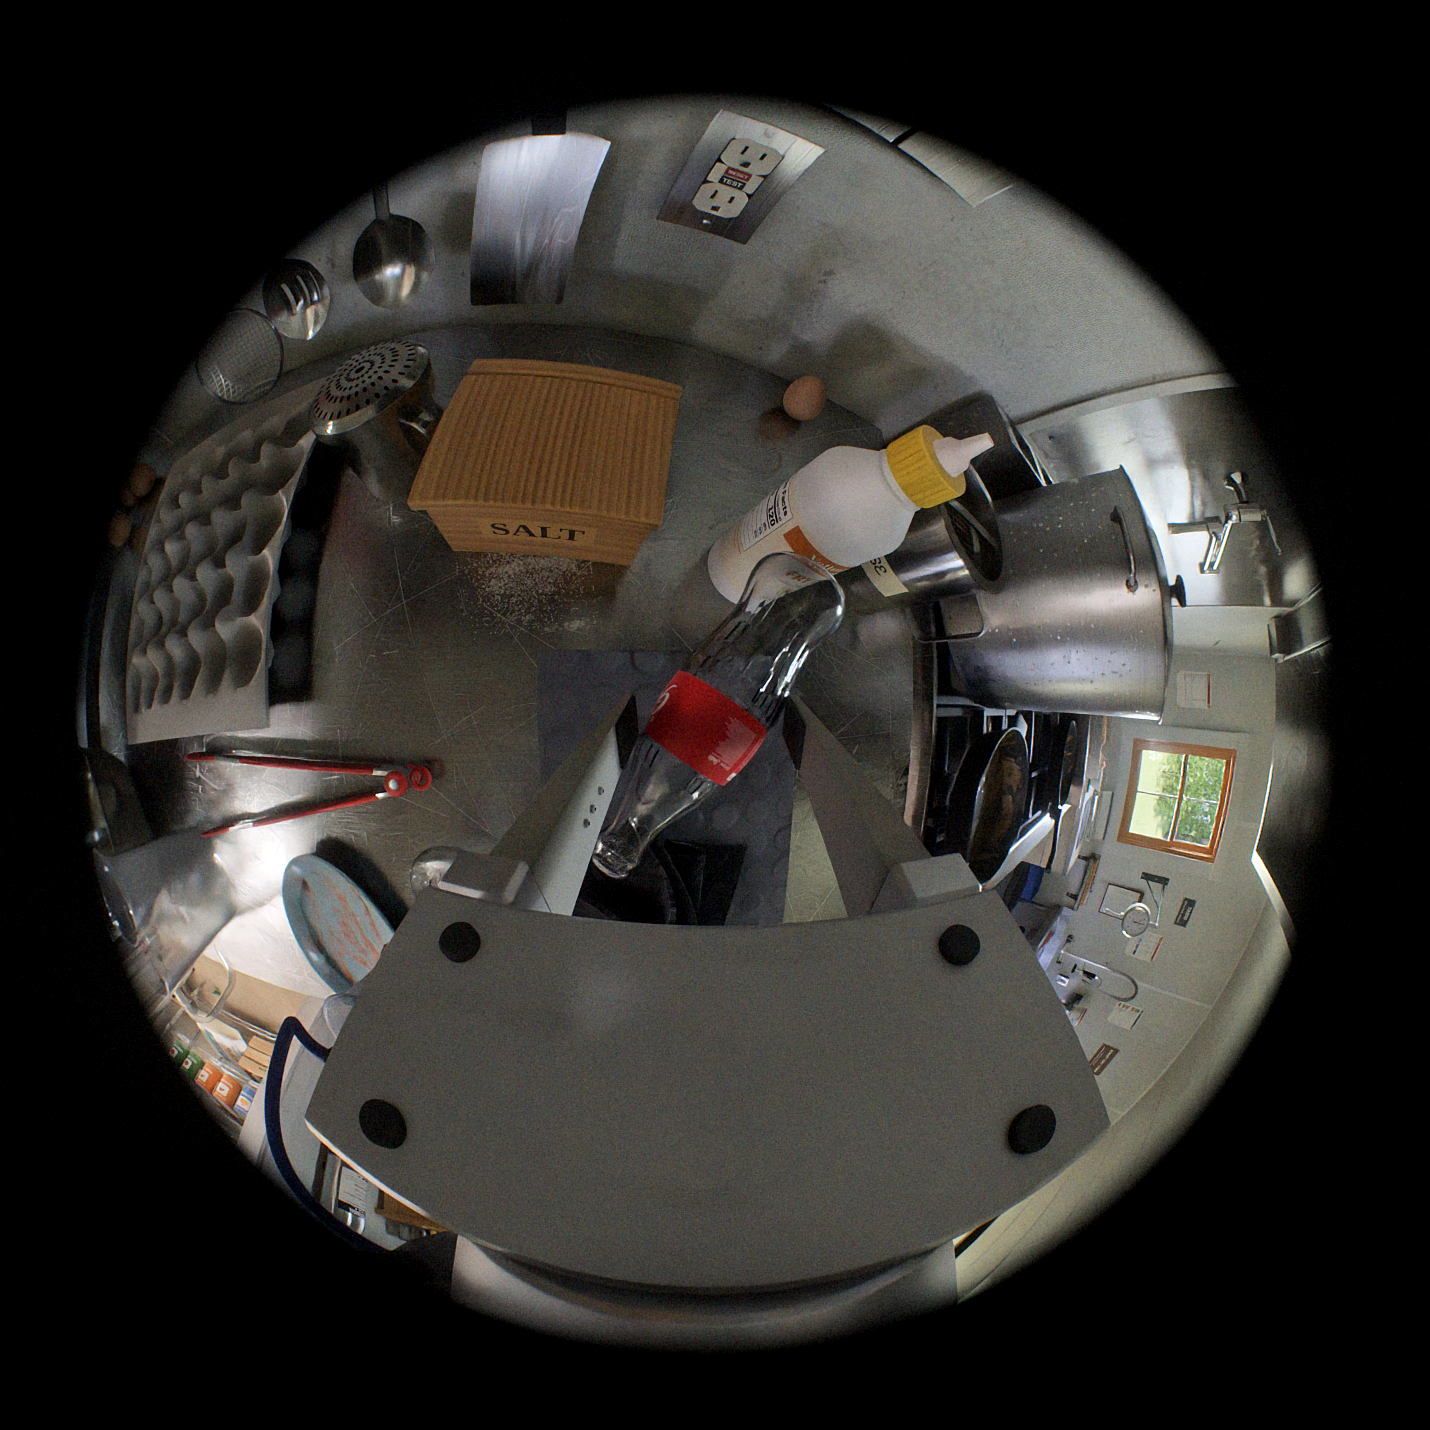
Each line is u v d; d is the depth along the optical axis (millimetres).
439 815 193
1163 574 115
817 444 291
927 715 380
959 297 100
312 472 114
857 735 326
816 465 133
